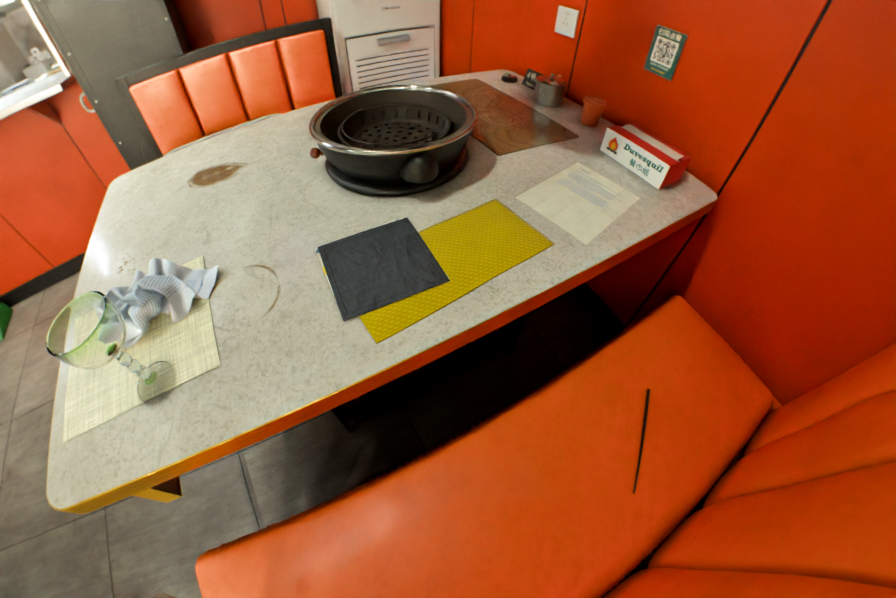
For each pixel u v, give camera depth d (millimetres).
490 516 559
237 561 494
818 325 579
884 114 346
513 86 1038
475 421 1120
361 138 712
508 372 1230
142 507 874
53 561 710
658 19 641
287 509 927
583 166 724
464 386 1198
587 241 570
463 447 647
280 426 398
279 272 524
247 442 386
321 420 1113
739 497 452
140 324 414
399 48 1412
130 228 610
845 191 451
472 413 1137
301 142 791
